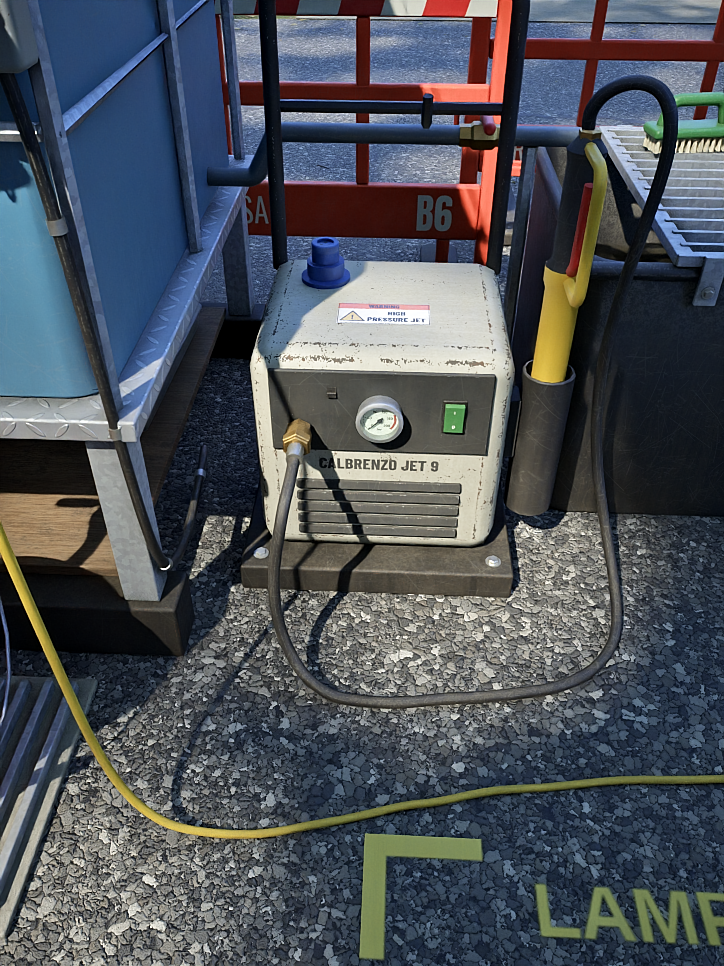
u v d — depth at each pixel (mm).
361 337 1104
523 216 1413
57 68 774
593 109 930
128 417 922
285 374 1081
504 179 1214
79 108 788
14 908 903
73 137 818
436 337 1104
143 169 1046
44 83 712
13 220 815
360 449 1152
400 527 1245
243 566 1262
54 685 1123
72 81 810
